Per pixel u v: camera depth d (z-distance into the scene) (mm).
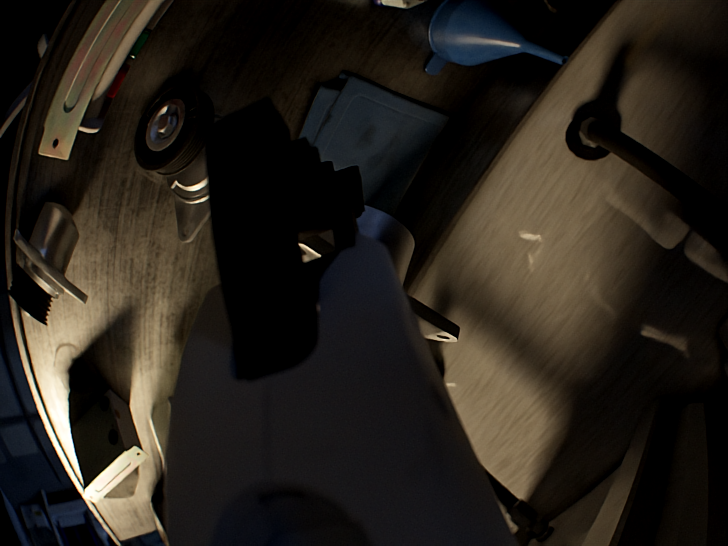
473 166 400
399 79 302
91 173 116
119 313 200
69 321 143
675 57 302
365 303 56
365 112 297
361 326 52
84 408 180
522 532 393
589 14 320
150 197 181
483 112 389
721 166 301
